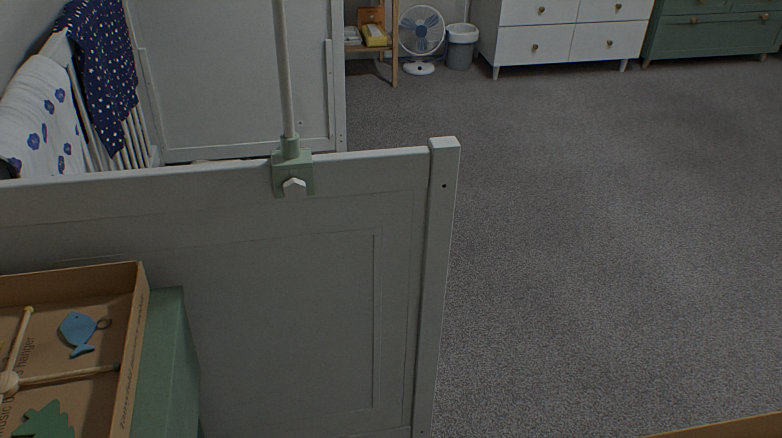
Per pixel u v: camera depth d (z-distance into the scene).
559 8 3.181
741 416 1.635
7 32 1.431
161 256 0.949
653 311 1.952
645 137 2.909
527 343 1.828
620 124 3.013
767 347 1.838
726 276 2.100
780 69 3.649
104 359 0.800
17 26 1.492
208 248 0.958
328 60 2.224
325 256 1.019
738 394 1.694
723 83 3.458
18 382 0.754
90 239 0.908
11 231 0.873
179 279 0.986
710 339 1.859
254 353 1.123
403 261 1.061
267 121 2.335
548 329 1.877
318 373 1.192
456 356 1.781
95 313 0.867
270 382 1.179
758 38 3.580
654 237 2.270
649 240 2.254
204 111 2.260
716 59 3.757
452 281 2.045
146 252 0.939
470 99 3.206
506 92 3.288
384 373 1.233
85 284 0.879
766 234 2.302
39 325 0.846
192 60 2.139
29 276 0.851
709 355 1.807
